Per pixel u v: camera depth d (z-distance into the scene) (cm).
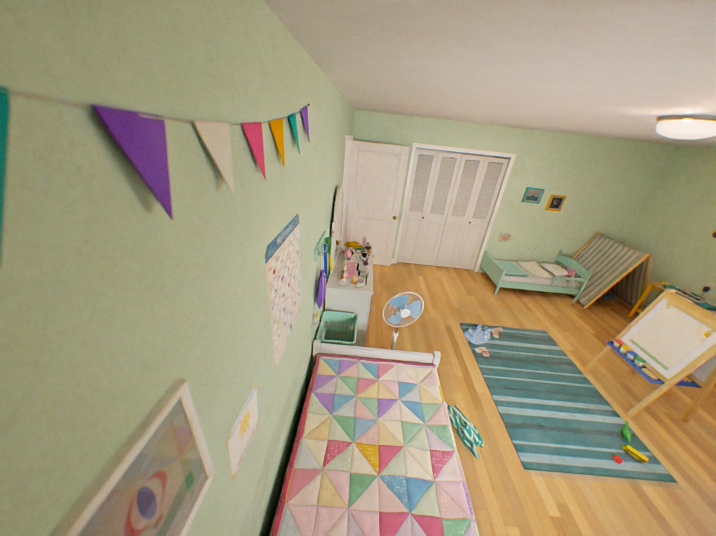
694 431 237.1
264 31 73.2
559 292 416.6
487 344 313.0
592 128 286.5
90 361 33.9
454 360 285.4
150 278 42.2
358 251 325.5
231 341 72.3
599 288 403.6
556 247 465.5
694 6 52.5
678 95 118.2
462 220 451.7
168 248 45.4
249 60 66.6
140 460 42.3
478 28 73.1
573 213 437.1
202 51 49.0
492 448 206.0
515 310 386.2
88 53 30.0
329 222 242.3
